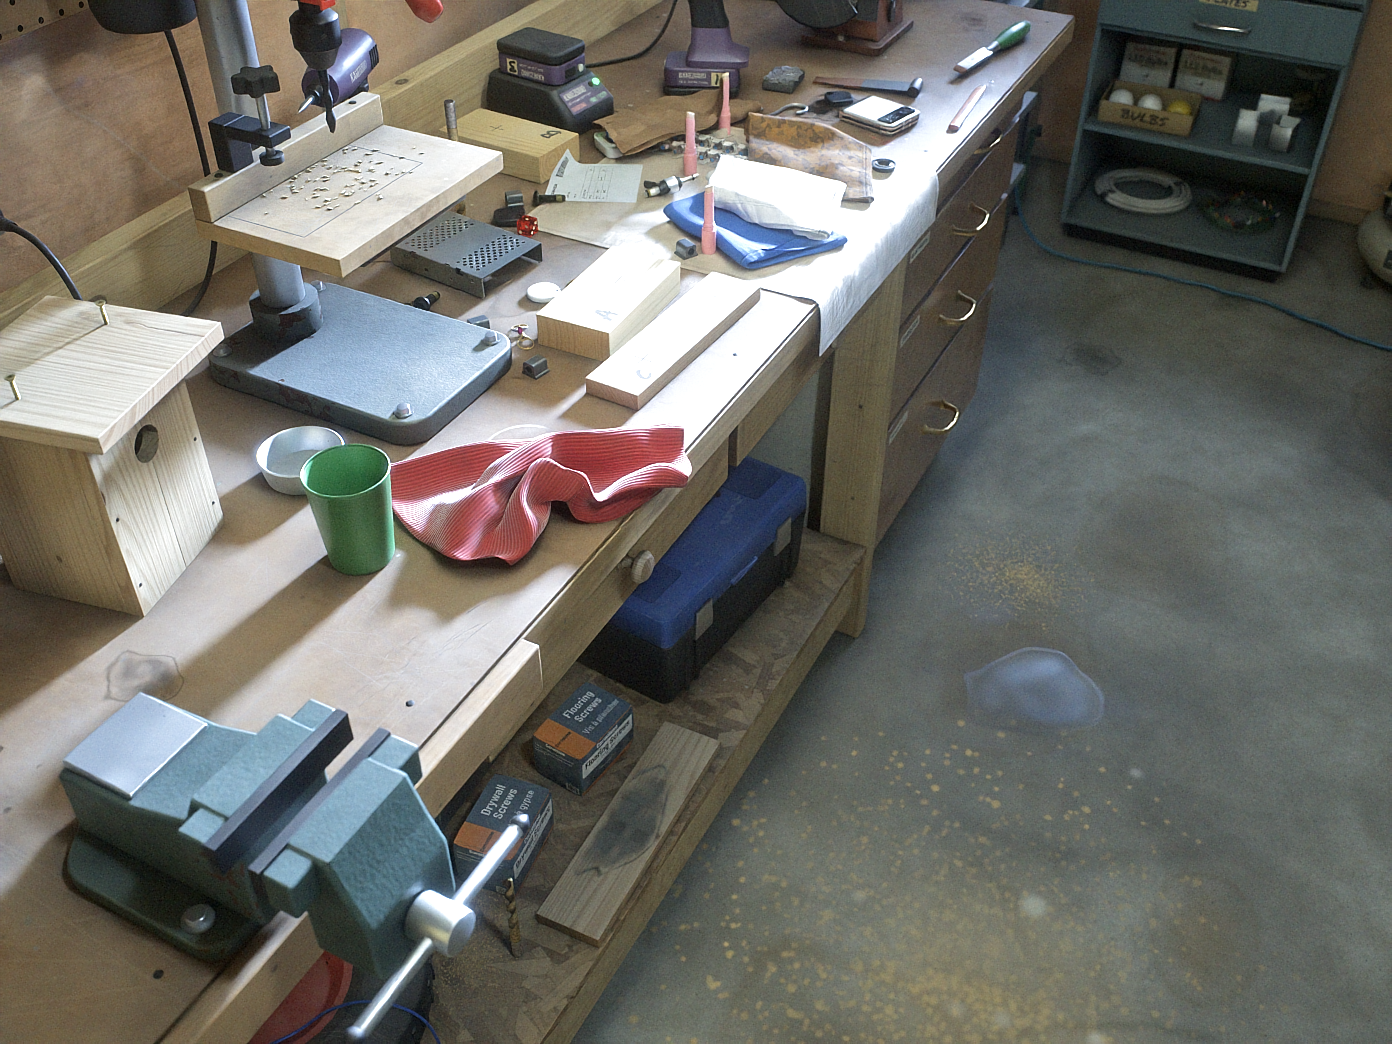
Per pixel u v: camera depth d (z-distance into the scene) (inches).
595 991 66.68
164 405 43.09
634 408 53.34
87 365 40.96
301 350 54.67
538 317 56.23
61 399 39.52
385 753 33.08
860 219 66.10
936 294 88.02
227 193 47.39
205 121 62.46
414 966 31.88
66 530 42.32
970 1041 70.52
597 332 55.29
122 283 57.22
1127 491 107.03
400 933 32.79
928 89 79.30
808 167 68.84
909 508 105.25
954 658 92.51
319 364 53.86
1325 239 140.64
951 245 87.69
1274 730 87.43
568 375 55.30
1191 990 72.80
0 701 41.11
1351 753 85.90
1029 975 73.55
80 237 57.78
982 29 87.36
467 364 53.87
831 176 68.23
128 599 43.69
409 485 49.13
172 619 43.99
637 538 49.63
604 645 77.27
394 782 32.33
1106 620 95.48
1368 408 116.29
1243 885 78.09
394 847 32.22
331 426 52.46
